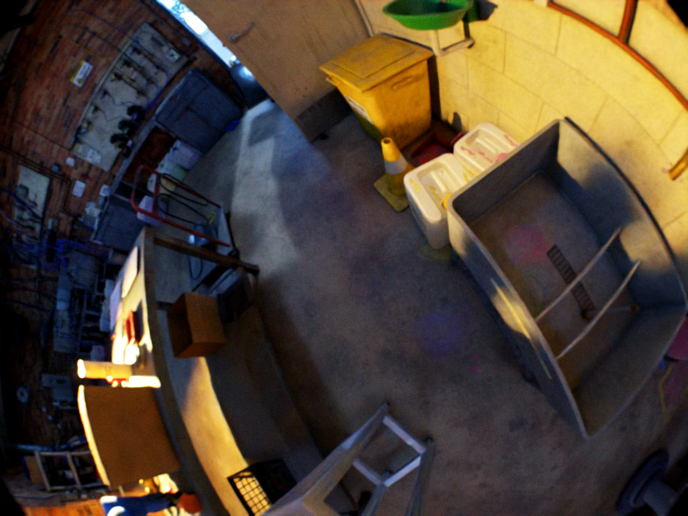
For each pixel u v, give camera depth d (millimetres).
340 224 1421
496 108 787
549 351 376
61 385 2331
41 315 2200
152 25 1034
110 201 2012
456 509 705
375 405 1076
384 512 841
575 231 602
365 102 990
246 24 763
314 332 1313
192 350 1168
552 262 626
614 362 375
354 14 948
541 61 393
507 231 722
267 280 1540
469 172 891
